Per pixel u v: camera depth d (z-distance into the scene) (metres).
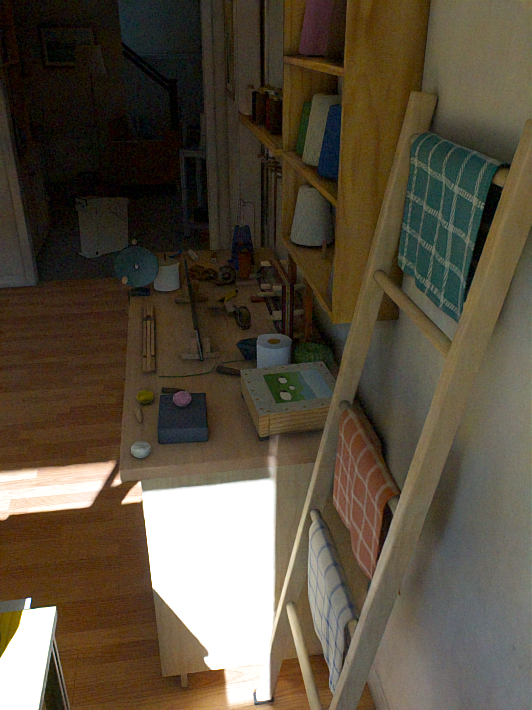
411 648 1.508
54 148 7.699
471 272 1.024
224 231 4.822
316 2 1.570
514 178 0.818
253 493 1.573
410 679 1.532
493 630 1.090
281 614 1.673
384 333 1.531
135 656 1.957
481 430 1.079
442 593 1.299
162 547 1.604
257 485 1.564
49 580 2.227
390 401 1.525
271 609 1.764
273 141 2.010
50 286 4.750
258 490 1.571
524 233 0.847
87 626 2.056
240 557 1.660
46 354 3.764
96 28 7.202
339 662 1.310
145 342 2.033
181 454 1.524
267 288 2.128
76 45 7.114
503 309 0.979
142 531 2.442
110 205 5.272
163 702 1.824
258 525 1.622
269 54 2.726
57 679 1.237
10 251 4.637
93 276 4.939
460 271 0.993
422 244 1.117
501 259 0.859
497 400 1.018
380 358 1.574
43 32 7.127
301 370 1.733
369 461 1.207
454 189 0.980
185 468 1.495
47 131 7.584
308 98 1.766
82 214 5.181
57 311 4.333
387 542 1.084
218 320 2.219
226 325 2.182
